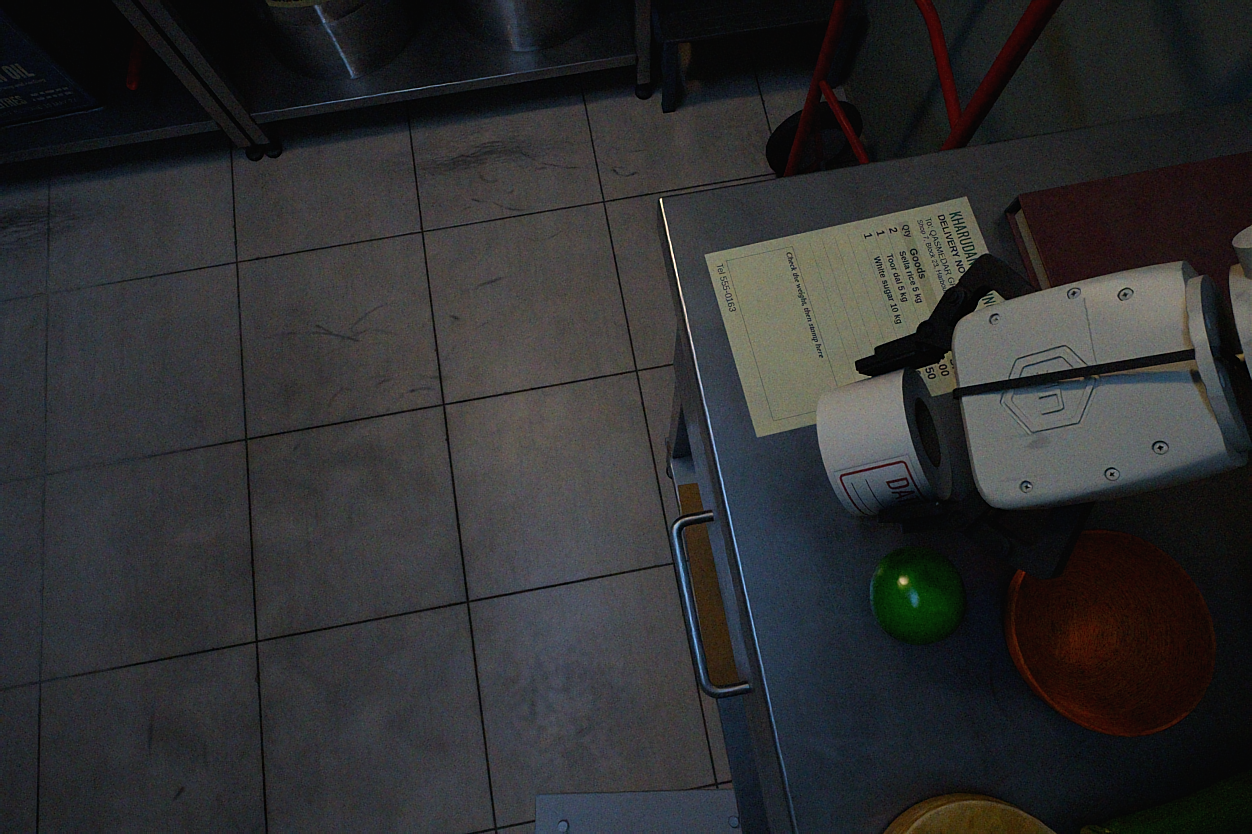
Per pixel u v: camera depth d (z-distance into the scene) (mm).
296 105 1442
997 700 455
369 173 1552
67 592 1336
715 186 1542
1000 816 414
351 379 1437
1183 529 481
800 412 502
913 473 374
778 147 1419
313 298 1480
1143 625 447
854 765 446
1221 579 473
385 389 1432
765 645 464
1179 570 423
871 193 544
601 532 1362
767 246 533
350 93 1448
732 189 545
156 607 1329
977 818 414
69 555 1353
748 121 1582
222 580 1341
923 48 1254
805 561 477
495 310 1473
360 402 1426
